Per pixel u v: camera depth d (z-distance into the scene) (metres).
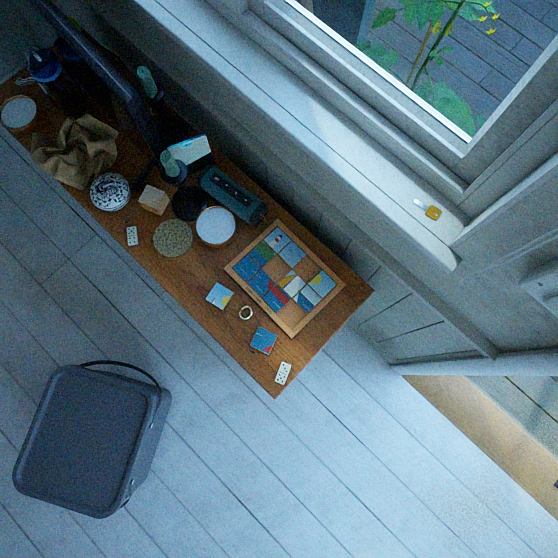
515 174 0.587
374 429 1.652
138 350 1.727
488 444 1.633
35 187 1.902
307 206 1.067
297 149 0.880
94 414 1.355
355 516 1.578
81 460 1.322
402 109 0.699
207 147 1.024
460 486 1.602
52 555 1.549
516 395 1.681
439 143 0.689
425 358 1.301
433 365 1.230
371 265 1.043
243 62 0.813
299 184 0.971
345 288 1.034
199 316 1.018
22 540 1.561
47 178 1.912
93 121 1.084
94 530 1.569
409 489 1.601
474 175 0.684
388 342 1.492
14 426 1.657
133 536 1.564
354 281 1.038
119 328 1.749
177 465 1.622
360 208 0.868
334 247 1.151
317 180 0.922
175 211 1.076
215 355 1.721
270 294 1.018
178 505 1.588
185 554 1.549
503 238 0.598
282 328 1.000
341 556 1.547
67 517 1.579
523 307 0.693
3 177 1.914
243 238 1.065
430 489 1.600
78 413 1.356
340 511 1.582
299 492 1.598
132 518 1.578
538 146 0.526
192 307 1.023
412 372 1.493
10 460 1.627
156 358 1.719
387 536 1.562
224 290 1.025
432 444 1.638
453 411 1.662
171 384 1.694
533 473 1.608
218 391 1.687
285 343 1.002
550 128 0.495
